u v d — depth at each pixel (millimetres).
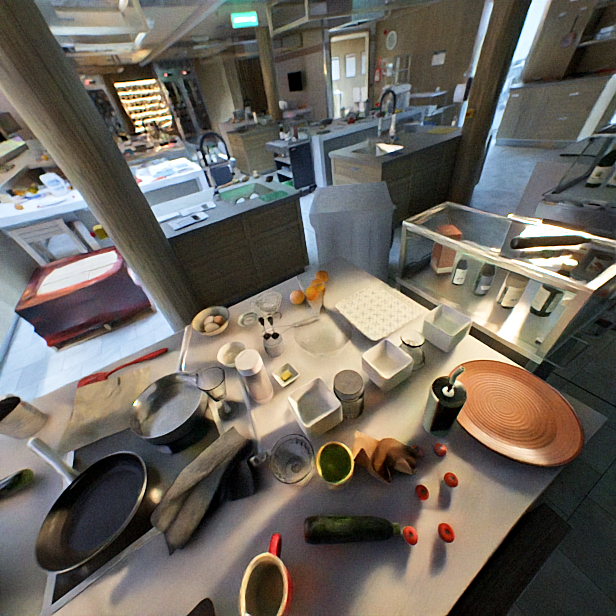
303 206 4558
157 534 655
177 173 3588
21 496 770
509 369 831
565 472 1393
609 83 4286
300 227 2661
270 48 5883
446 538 566
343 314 1110
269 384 845
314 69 7342
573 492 1336
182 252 2188
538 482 636
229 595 565
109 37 4793
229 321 1197
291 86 8155
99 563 633
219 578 584
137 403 866
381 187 2333
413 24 6424
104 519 688
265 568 566
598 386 1691
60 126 1349
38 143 7803
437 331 880
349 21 4072
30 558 666
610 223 1580
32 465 829
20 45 1200
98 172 1490
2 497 758
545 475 645
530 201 2306
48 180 3231
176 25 4499
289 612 530
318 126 5043
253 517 650
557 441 682
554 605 1108
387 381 809
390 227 2101
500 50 2704
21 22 1189
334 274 1364
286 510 651
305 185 4822
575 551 1201
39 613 598
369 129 5033
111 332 2690
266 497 676
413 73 6833
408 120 5092
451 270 1317
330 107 7527
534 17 8743
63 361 2468
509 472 654
